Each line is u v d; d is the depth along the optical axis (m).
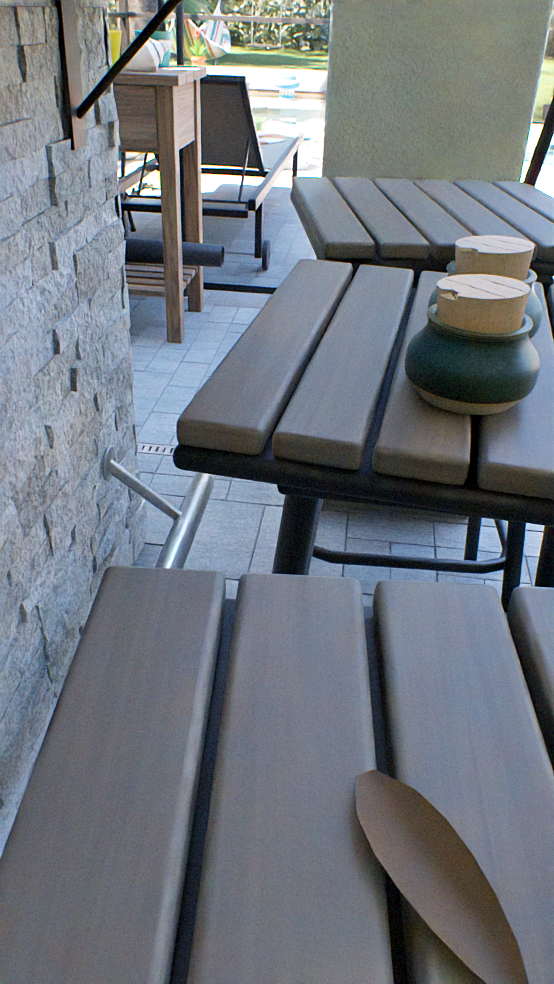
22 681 1.053
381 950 0.217
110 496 1.336
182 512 1.343
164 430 2.046
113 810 0.252
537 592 0.354
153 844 0.242
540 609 0.344
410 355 0.512
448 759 0.274
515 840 0.247
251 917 0.224
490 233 0.923
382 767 0.294
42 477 1.051
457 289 0.486
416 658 0.316
